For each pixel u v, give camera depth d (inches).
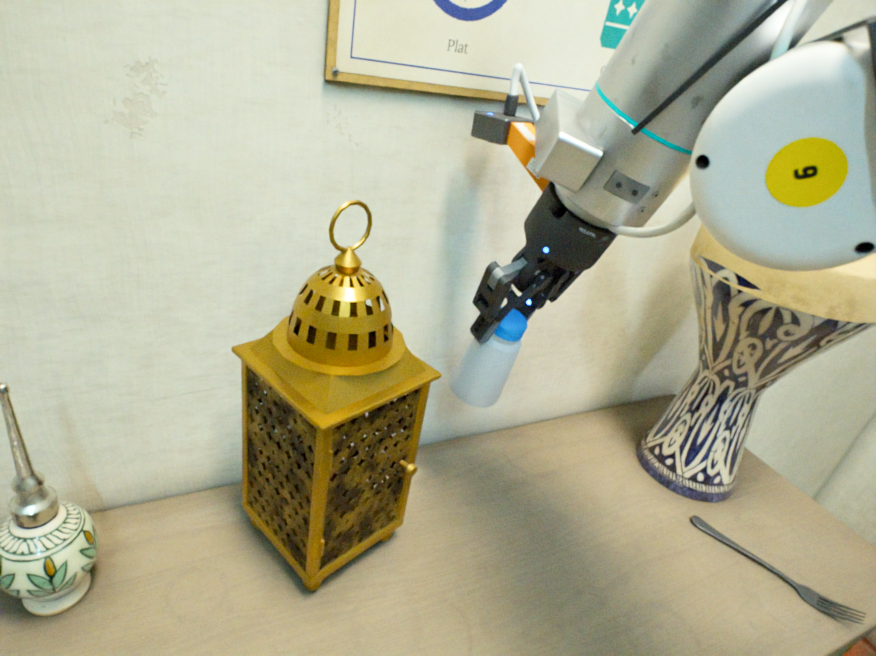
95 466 22.48
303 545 20.46
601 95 15.52
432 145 21.57
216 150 18.33
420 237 23.51
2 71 15.03
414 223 23.03
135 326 20.21
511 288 19.21
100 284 18.94
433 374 20.00
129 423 22.14
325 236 21.60
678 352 37.01
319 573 20.95
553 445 32.01
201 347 21.77
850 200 9.29
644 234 15.53
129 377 21.13
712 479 29.45
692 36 13.34
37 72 15.35
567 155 15.60
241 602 20.92
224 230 19.80
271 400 19.07
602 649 21.57
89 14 15.19
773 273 22.72
